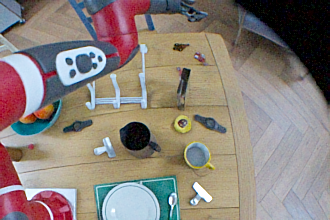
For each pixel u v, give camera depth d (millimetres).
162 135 738
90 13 310
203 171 709
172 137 728
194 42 640
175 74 690
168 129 729
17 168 931
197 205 728
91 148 820
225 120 660
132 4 291
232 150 667
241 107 631
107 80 771
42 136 878
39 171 898
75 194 848
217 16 1120
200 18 363
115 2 277
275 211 1239
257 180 1267
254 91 1174
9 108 202
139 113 752
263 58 1078
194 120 696
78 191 854
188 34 640
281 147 1168
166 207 757
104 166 813
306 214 1142
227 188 689
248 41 1087
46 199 842
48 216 762
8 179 523
